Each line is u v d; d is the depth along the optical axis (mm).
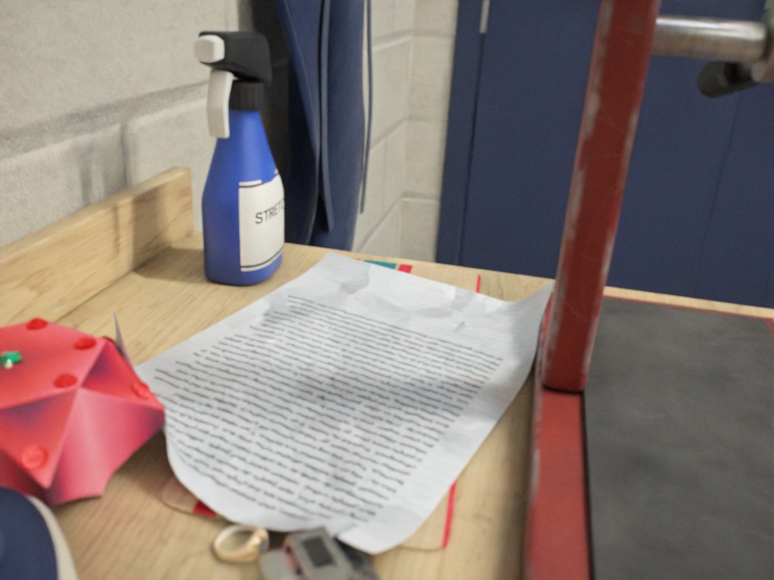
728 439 351
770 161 1620
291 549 275
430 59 1702
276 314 503
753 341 455
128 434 325
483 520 324
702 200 1687
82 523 306
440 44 1683
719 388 397
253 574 286
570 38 1615
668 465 329
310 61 757
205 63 474
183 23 633
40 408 290
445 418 394
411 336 482
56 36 471
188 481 321
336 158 858
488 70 1682
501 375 444
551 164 1735
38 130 468
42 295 458
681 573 266
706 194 1680
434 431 382
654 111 1635
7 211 450
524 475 356
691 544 281
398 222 1858
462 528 318
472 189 1803
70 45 487
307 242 859
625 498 305
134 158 587
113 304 507
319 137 801
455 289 554
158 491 328
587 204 345
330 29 799
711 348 443
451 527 318
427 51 1696
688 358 428
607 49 317
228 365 435
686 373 411
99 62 522
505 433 388
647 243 1757
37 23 451
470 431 384
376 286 557
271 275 567
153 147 614
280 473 342
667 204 1709
